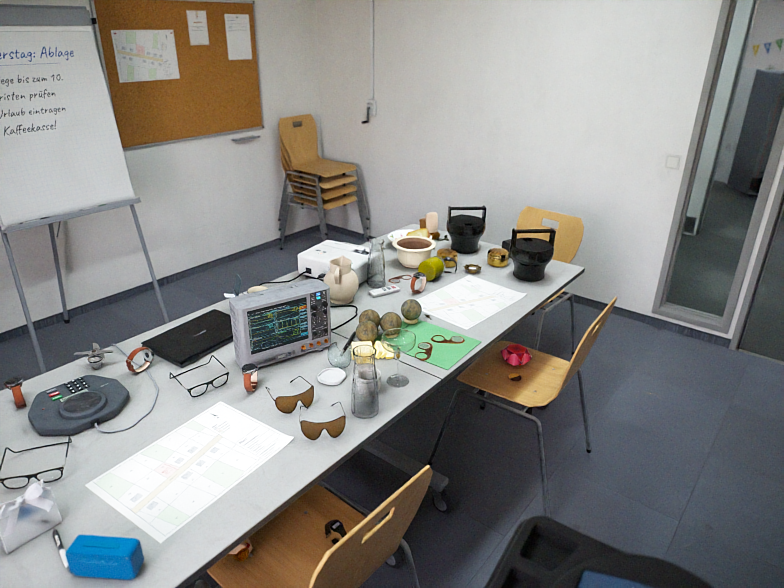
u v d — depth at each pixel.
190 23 3.825
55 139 2.954
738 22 4.601
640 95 3.353
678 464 2.561
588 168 3.679
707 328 3.526
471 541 2.168
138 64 3.630
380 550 1.407
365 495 2.373
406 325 2.151
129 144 3.724
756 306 4.016
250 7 4.147
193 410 1.674
